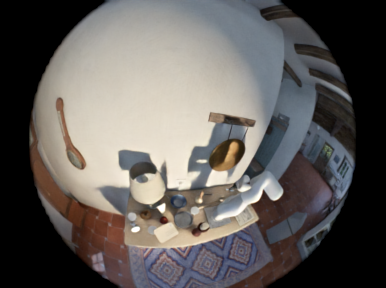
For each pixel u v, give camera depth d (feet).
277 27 0.717
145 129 1.741
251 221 2.057
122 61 1.014
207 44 1.163
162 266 1.812
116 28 0.562
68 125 1.088
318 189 5.230
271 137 6.592
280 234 2.310
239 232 3.816
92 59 0.729
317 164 9.588
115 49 0.836
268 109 2.110
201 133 2.055
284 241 2.164
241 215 2.261
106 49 0.757
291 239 1.959
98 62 0.831
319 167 8.857
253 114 2.089
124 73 1.139
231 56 1.327
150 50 1.056
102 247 1.346
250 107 1.973
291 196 5.705
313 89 2.443
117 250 1.733
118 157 1.897
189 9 0.665
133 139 1.780
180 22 0.844
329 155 6.587
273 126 6.356
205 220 2.151
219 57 1.321
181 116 1.776
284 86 4.824
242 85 1.671
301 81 3.124
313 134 11.838
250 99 1.867
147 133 1.791
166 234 1.590
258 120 2.219
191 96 1.623
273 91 1.853
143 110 1.556
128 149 1.862
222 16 0.794
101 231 2.198
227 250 2.861
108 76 1.059
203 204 2.601
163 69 1.285
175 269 1.778
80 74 0.751
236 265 1.854
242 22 0.856
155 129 1.790
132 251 2.089
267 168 6.835
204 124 1.962
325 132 8.112
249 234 3.583
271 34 0.943
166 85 1.436
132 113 1.528
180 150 2.164
